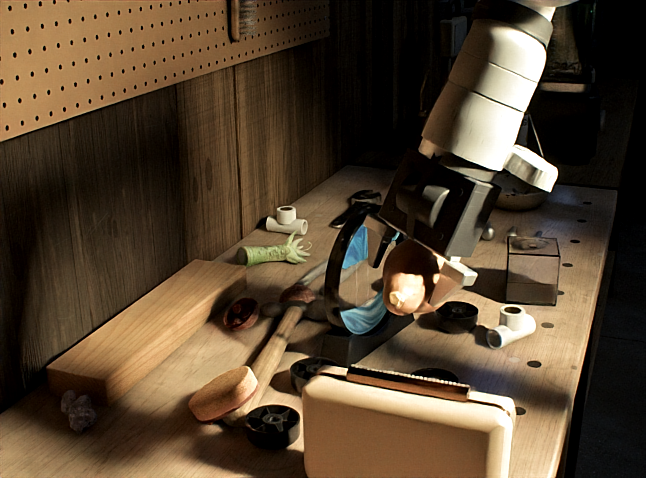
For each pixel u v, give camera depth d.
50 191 1.017
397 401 0.771
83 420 0.915
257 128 1.530
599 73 4.278
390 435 0.778
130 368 1.014
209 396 0.929
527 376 1.033
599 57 4.251
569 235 1.509
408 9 2.327
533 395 0.990
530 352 1.092
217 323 1.194
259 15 1.434
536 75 0.673
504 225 1.566
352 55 1.957
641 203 4.416
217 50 1.315
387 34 2.175
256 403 0.960
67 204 1.052
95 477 0.849
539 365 1.058
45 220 1.015
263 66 1.522
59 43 0.962
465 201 0.685
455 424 0.747
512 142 0.692
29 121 0.931
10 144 0.940
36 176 0.990
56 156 1.020
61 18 0.959
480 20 0.683
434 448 0.763
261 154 1.558
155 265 1.268
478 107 0.669
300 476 0.850
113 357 1.018
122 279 1.190
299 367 1.034
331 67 1.837
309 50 1.713
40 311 1.024
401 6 2.263
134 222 1.202
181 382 1.036
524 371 1.045
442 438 0.756
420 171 0.712
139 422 0.949
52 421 0.950
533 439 0.902
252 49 1.426
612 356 2.914
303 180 1.763
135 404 0.987
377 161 2.013
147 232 1.237
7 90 0.891
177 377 1.048
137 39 1.109
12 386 0.988
